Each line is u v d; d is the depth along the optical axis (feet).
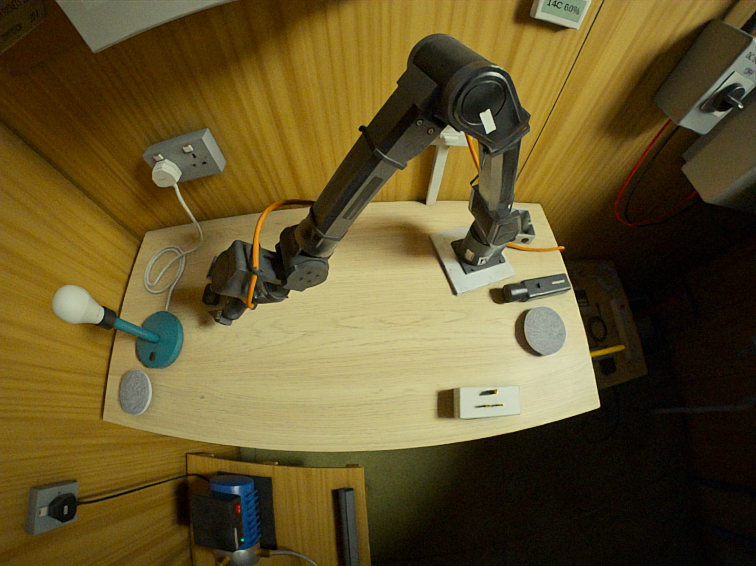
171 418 1.338
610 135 1.303
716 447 2.634
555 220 2.267
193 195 1.687
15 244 0.866
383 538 3.079
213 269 1.071
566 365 1.489
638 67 0.843
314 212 0.967
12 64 0.494
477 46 0.931
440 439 1.344
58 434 1.012
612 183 1.731
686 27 0.590
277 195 1.838
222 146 1.360
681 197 1.763
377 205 1.985
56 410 1.042
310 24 0.820
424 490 3.404
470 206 1.431
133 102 0.927
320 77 1.074
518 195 1.958
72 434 1.115
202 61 0.864
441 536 3.071
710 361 3.047
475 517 3.178
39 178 0.977
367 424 1.383
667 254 2.975
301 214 1.957
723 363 2.780
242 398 1.422
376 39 0.915
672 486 2.937
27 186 0.905
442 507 3.278
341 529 1.995
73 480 1.014
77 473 1.060
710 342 3.081
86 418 1.265
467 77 0.482
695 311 2.543
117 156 1.190
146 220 1.821
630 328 2.527
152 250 1.857
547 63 0.956
